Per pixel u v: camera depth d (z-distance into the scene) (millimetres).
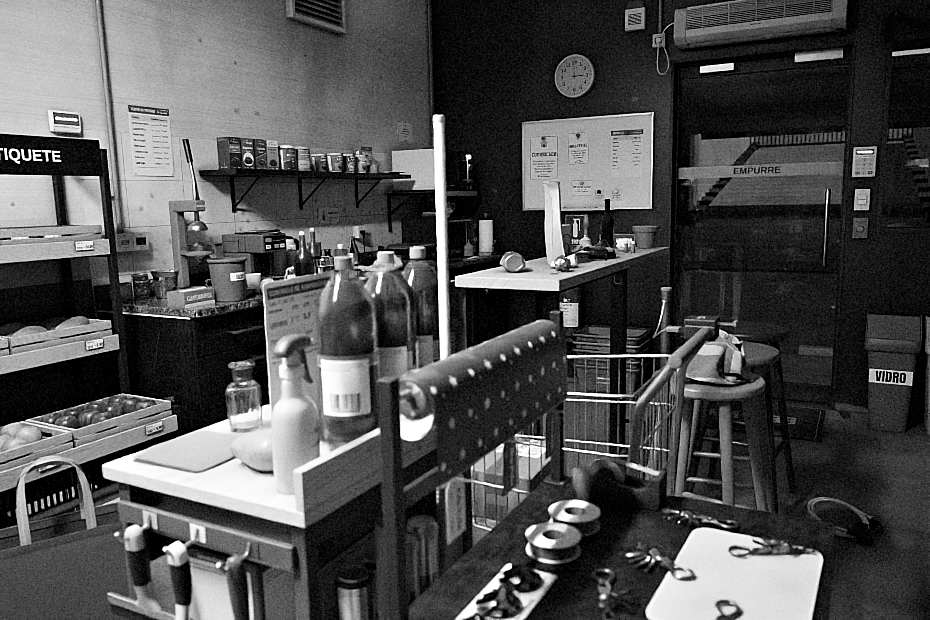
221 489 1096
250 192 3701
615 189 4689
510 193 5058
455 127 5185
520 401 1111
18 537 2041
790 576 1011
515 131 4973
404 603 894
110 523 2177
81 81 2871
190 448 1252
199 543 1185
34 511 2593
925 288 3972
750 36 4095
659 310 4684
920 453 3548
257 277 3182
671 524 1189
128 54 3047
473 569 1059
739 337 2830
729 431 2050
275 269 3587
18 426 2337
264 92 3750
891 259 4028
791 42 4103
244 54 3615
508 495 1738
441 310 1269
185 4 3288
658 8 4414
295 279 1281
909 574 2437
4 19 2602
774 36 4085
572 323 4811
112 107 2995
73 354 2571
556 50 4753
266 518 1044
